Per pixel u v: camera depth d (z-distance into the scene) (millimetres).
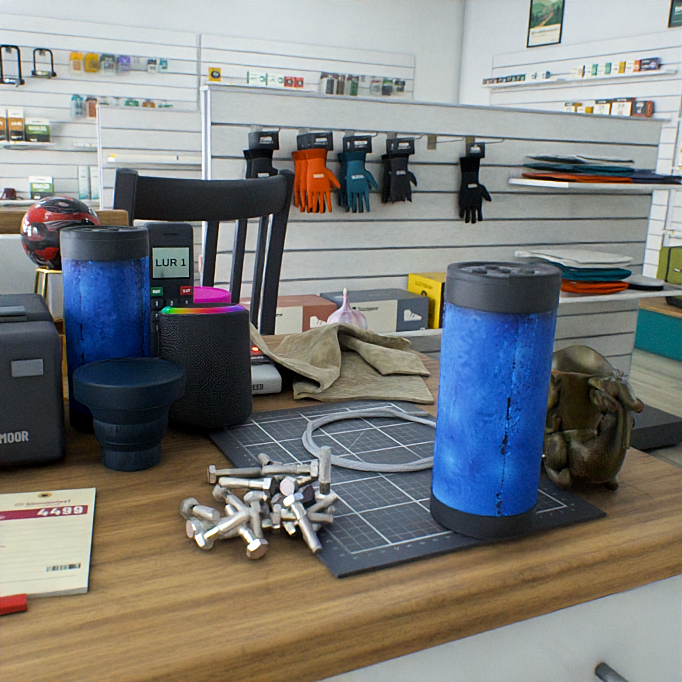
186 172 4340
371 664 452
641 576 545
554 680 547
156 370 632
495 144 2995
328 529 535
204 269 1333
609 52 5548
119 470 622
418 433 724
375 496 589
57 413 615
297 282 2754
